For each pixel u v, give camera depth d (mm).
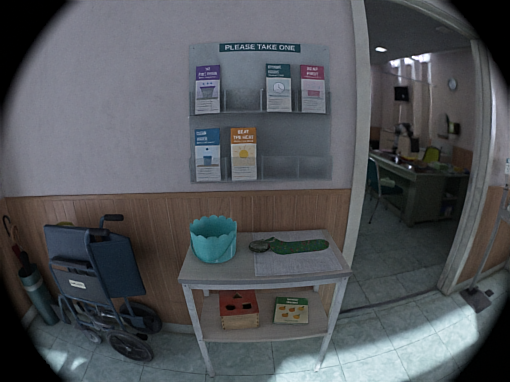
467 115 3333
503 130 1044
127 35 830
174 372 1082
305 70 916
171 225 1137
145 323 1311
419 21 2232
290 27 874
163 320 1363
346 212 1160
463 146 3612
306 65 910
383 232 2702
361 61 917
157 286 1261
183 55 895
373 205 3525
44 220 1096
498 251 1433
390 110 6501
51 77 836
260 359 1230
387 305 1570
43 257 1188
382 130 6426
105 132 977
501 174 1162
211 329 1011
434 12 846
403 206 2992
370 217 3123
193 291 1277
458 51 3042
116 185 1066
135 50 863
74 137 967
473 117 3162
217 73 910
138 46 858
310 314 1101
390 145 6057
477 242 1337
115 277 978
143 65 892
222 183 1091
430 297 1536
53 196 1048
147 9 794
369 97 974
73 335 1136
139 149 1018
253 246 987
